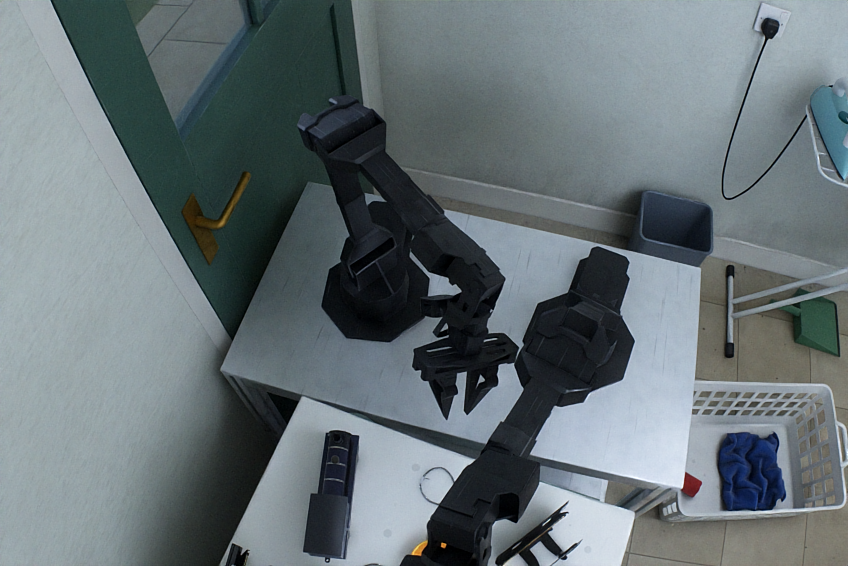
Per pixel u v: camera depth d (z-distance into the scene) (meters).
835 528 1.618
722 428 1.833
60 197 0.697
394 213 1.281
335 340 1.196
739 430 1.825
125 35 0.737
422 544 0.896
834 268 1.993
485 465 0.610
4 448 0.662
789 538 1.624
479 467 0.608
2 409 0.653
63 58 0.637
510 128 1.979
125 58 0.751
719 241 2.092
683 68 1.578
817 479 1.582
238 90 1.081
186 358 1.112
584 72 1.705
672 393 1.108
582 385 0.745
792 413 1.841
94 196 0.763
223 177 1.107
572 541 0.914
